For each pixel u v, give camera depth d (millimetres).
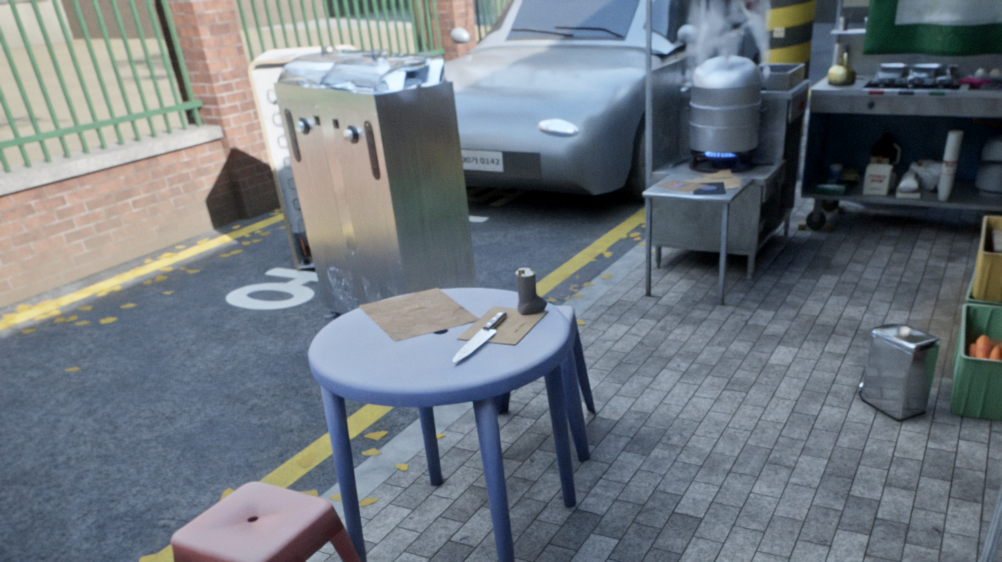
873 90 4461
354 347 2144
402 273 3420
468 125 5305
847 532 2511
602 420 3172
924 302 4031
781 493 2703
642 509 2661
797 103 4405
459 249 3583
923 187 4929
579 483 2807
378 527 2641
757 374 3448
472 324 2242
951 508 2591
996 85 4470
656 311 4086
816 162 5156
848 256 4653
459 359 2053
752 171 4245
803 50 5637
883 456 2866
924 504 2616
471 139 5291
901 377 2983
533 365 2018
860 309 3992
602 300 4245
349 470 2263
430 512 2699
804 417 3123
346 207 3498
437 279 3553
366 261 3573
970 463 2804
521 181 5338
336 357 2095
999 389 2968
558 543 2529
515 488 2798
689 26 5638
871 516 2575
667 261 4718
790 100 4284
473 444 3060
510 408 3288
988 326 3369
